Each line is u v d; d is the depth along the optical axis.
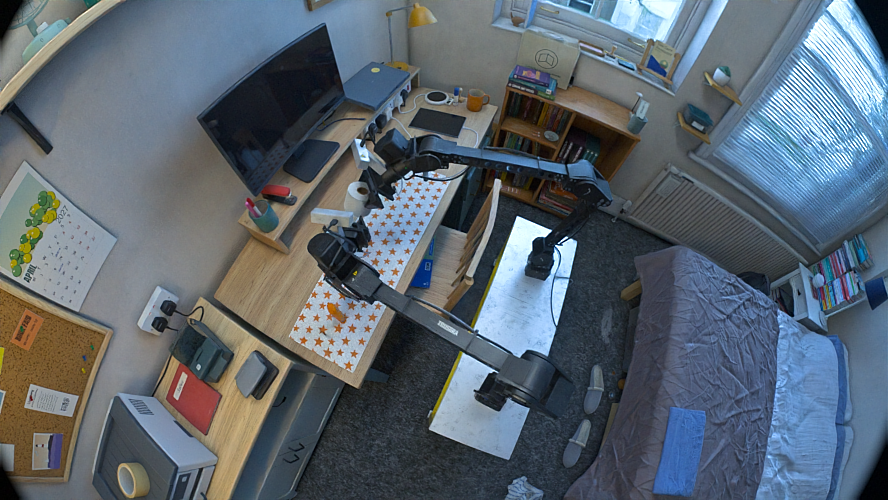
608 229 1.930
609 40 1.164
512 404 0.915
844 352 0.657
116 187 0.425
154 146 0.496
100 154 0.354
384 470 1.218
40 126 0.182
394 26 1.281
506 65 1.418
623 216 1.947
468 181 1.313
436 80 1.684
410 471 1.223
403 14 1.291
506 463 1.250
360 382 0.768
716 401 0.819
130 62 0.331
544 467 1.233
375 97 1.063
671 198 1.506
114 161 0.398
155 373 0.653
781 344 0.926
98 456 0.333
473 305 1.649
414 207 1.039
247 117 0.634
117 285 0.486
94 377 0.402
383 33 1.230
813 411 0.633
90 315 0.404
